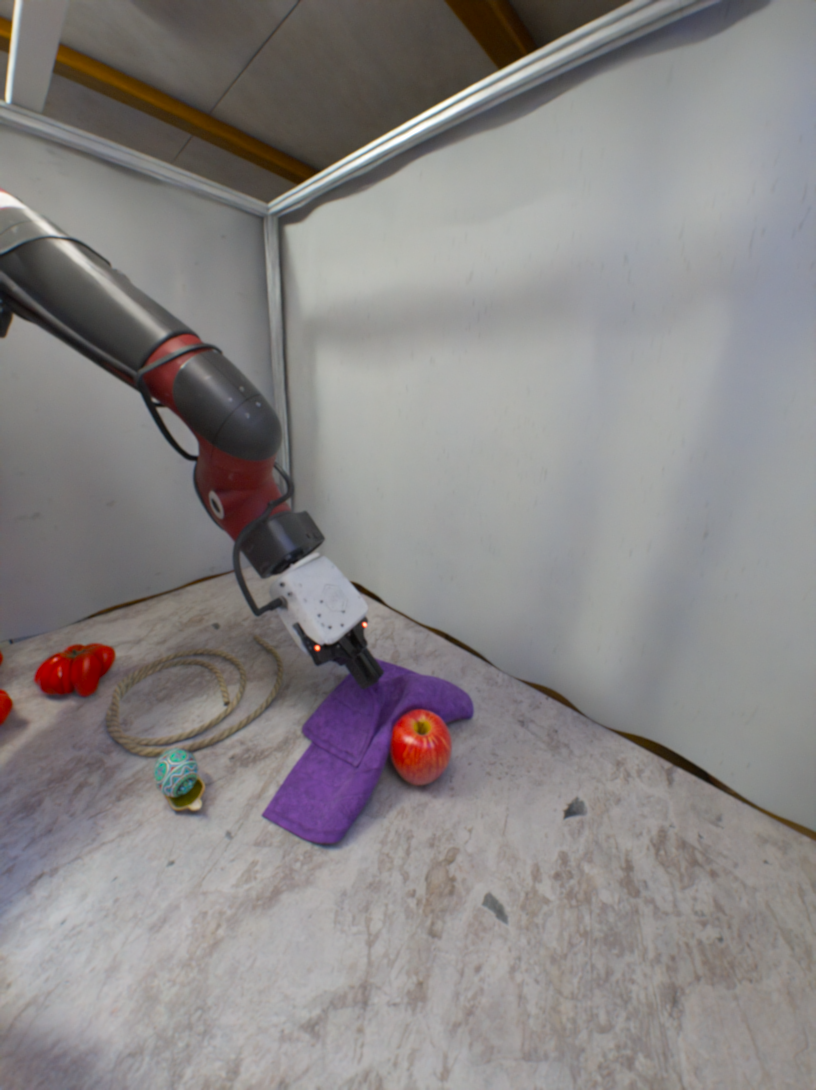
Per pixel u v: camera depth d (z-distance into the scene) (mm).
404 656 653
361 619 498
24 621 648
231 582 876
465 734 505
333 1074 238
